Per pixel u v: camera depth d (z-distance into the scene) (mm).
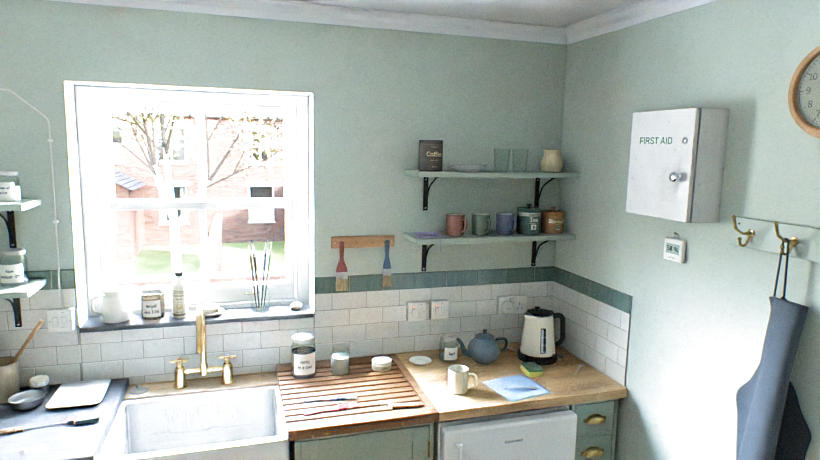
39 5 2023
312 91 2345
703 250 1907
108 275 2359
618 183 2324
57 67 2066
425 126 2510
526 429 2116
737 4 1758
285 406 2071
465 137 2573
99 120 2316
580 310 2590
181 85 2196
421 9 2300
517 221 2591
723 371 1839
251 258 2403
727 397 1826
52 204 2124
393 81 2439
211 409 2242
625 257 2293
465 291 2675
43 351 2179
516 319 2779
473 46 2523
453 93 2527
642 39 2169
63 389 2120
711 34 1856
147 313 2285
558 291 2765
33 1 2016
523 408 2146
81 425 1893
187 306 2357
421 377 2348
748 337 1746
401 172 2507
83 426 1886
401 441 2041
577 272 2620
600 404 2282
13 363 2045
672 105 2028
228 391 2268
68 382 2182
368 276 2522
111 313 2238
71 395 2072
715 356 1869
